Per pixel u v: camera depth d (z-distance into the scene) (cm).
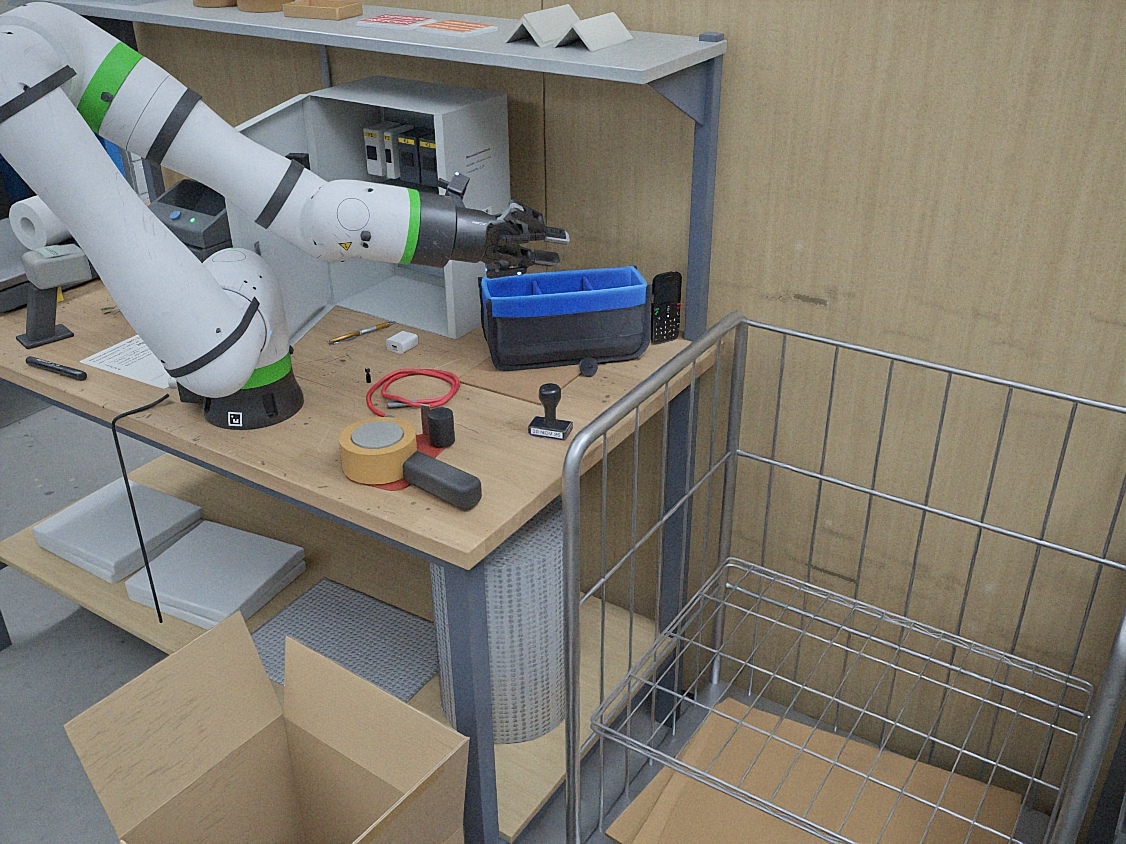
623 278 186.4
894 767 195.0
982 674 193.0
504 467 154.7
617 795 216.1
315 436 163.2
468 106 178.5
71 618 266.4
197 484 273.4
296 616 227.0
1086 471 167.0
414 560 244.2
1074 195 151.4
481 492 144.9
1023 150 152.6
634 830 186.5
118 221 133.3
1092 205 150.6
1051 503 164.5
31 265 187.2
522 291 184.3
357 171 202.9
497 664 186.2
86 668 250.5
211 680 161.8
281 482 153.5
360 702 158.9
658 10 174.3
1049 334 161.4
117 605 231.4
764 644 218.9
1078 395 162.8
